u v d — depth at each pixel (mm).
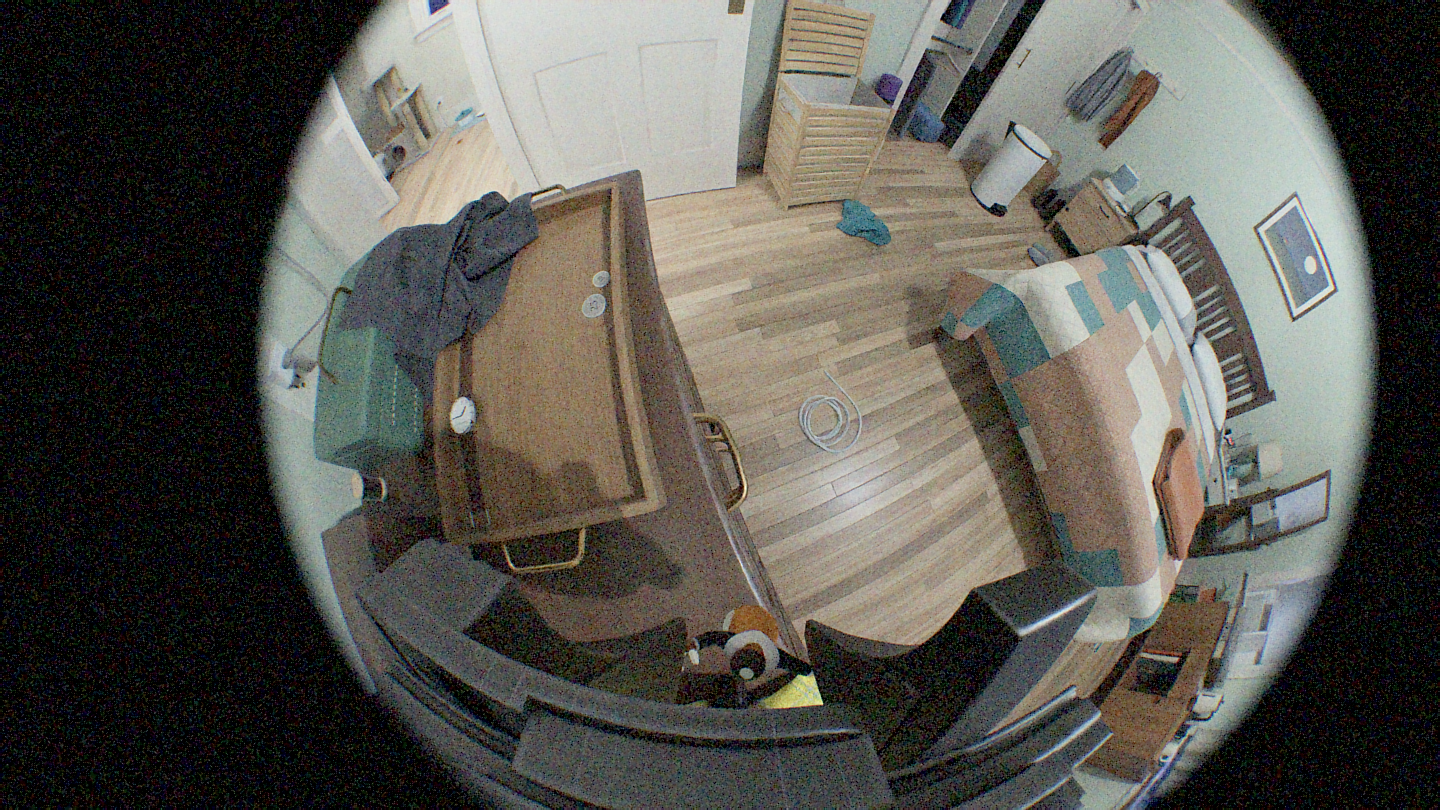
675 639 79
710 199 1410
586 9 446
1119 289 1059
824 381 1203
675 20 626
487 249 217
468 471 159
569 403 211
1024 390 1003
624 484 202
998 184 1773
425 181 1014
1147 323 1061
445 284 177
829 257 1430
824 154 1230
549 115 717
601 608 164
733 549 209
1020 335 976
